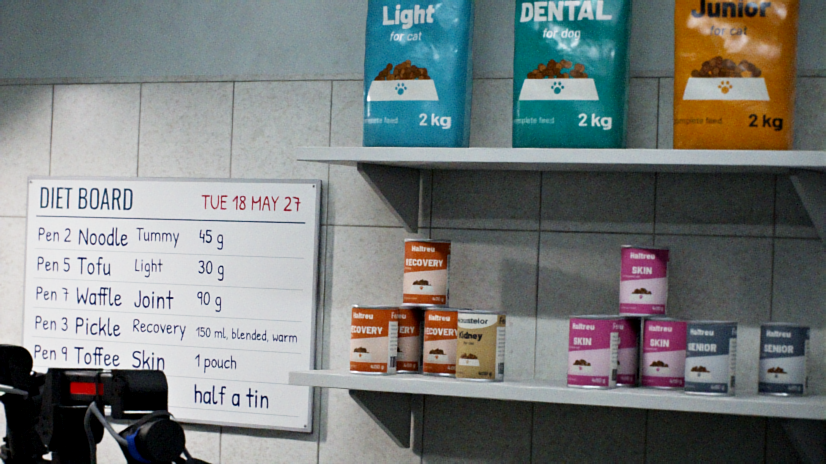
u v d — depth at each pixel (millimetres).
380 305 3554
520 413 3582
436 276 3548
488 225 3620
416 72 3496
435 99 3480
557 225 3558
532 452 3569
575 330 3308
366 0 3747
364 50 3746
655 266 3359
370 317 3482
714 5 3262
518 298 3589
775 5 3224
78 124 4041
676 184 3458
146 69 3970
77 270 4015
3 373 3623
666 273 3374
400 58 3514
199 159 3906
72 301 4018
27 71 4105
